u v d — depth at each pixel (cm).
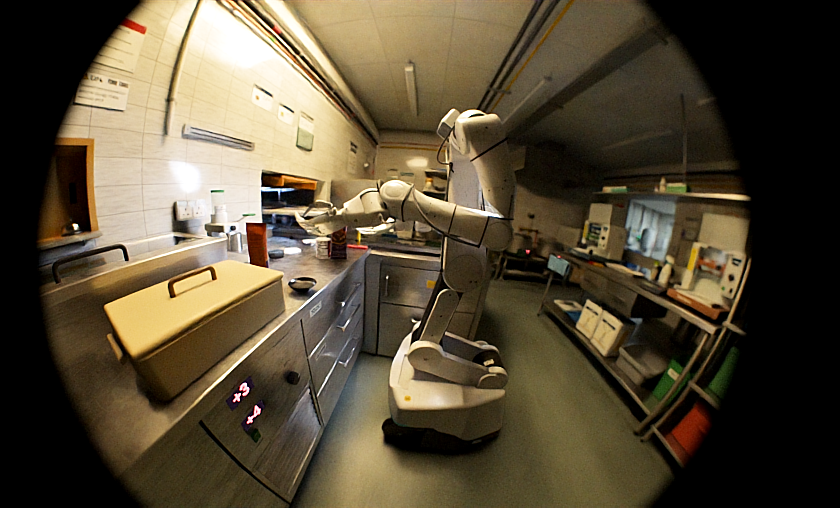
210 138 62.2
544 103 161.1
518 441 71.1
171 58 29.4
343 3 74.2
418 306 122.6
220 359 24.8
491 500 44.6
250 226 51.4
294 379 44.5
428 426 66.7
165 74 30.7
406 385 77.2
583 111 143.5
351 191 195.4
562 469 49.1
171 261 31.7
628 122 117.4
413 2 73.9
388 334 131.6
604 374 102.8
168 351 15.7
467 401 67.4
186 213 58.1
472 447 72.1
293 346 48.0
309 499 43.4
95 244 23.8
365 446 72.5
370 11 83.2
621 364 84.6
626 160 199.1
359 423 85.0
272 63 80.4
